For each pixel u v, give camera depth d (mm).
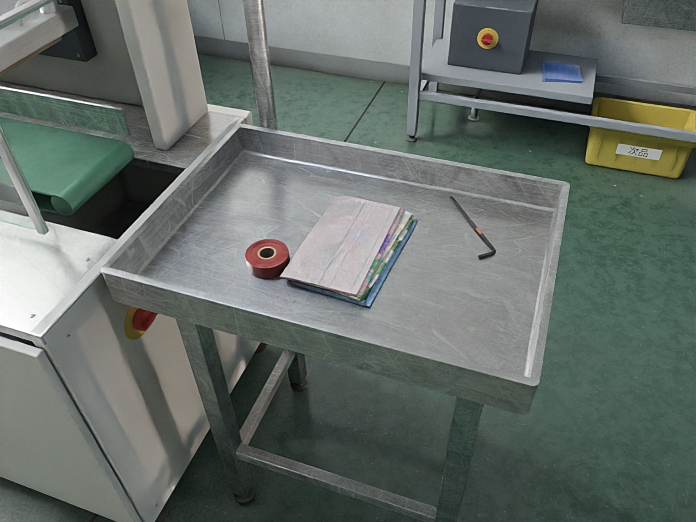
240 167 1224
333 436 1586
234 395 1683
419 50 2336
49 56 1349
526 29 2288
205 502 1461
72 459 1120
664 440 1563
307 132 2689
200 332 1031
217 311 889
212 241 1059
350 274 963
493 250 1023
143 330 1088
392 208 1085
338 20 2902
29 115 1200
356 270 970
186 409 1351
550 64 2428
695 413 1620
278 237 1065
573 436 1575
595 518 1419
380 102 2877
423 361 803
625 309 1895
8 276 962
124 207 1602
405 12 2768
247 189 1170
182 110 1239
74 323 932
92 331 978
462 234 1063
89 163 1104
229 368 1525
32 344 1249
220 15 3101
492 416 1622
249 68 3160
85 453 1075
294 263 986
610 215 2234
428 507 1209
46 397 963
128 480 1183
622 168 2436
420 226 1081
